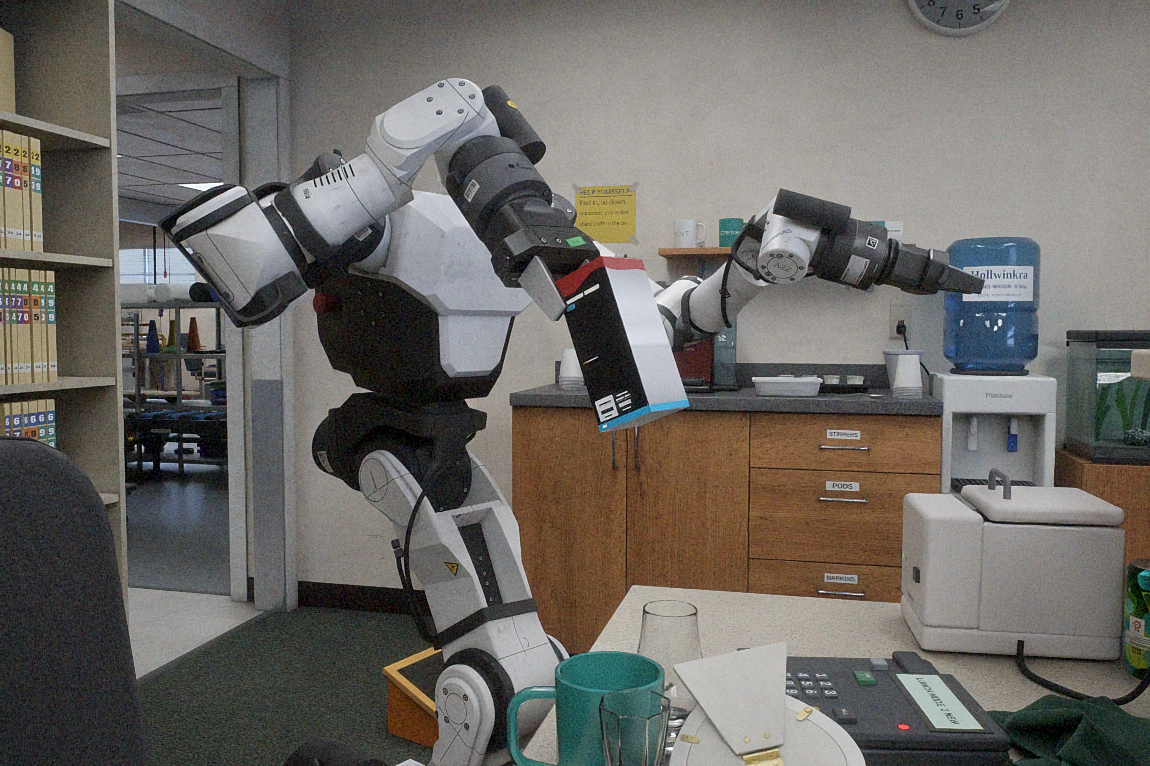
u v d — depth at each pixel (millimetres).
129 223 13827
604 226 3228
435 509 1371
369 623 3384
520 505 2803
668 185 3169
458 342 1302
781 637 1029
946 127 2945
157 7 2747
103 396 2175
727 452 2643
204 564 4217
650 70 3163
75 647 685
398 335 1274
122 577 2190
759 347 3124
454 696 1251
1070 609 946
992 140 2914
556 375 3283
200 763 2289
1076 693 853
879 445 2541
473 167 894
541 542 2793
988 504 966
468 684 1242
